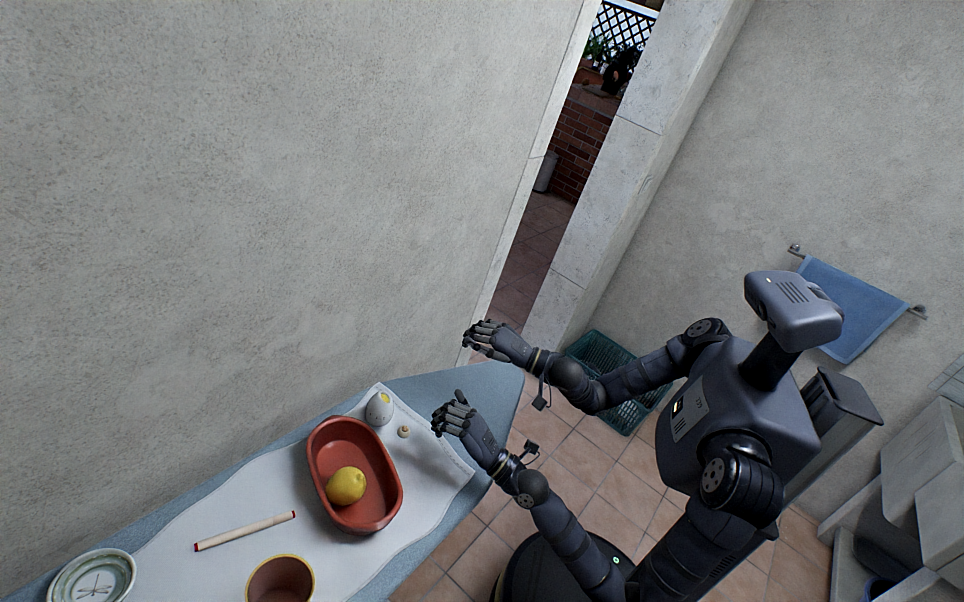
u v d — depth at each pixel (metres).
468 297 1.361
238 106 0.568
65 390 0.591
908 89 1.802
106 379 0.626
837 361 2.200
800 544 2.302
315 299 0.860
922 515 1.612
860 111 1.898
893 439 2.122
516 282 3.489
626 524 2.109
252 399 0.873
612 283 2.719
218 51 0.520
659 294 2.582
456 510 0.946
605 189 2.161
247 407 0.874
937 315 1.949
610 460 2.380
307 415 1.043
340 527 0.821
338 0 0.594
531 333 2.639
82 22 0.423
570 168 5.014
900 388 2.094
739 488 0.797
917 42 1.752
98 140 0.479
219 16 0.503
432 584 1.682
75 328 0.560
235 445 0.906
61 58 0.425
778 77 2.013
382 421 1.023
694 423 1.011
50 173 0.463
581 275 2.358
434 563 1.741
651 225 2.497
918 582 1.553
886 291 2.021
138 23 0.454
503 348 1.060
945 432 1.791
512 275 3.553
